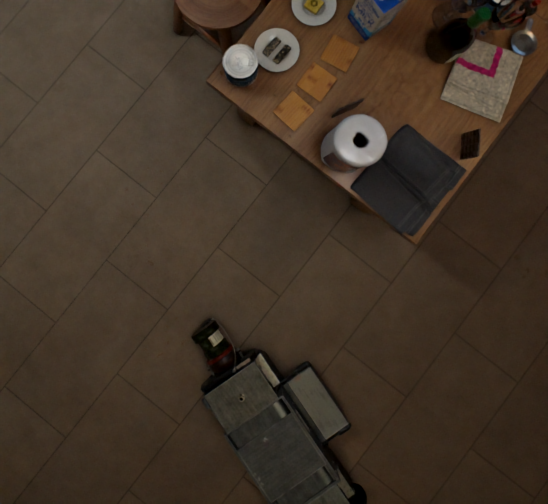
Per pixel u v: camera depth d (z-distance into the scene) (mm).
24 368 2110
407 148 1476
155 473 2074
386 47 1511
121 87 2211
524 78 1503
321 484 1850
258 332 2122
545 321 2125
